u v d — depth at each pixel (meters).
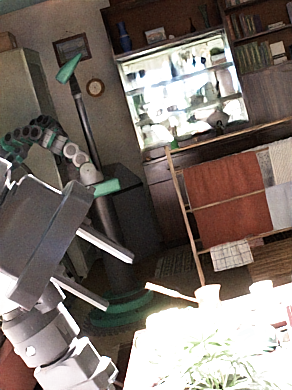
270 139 5.515
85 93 6.038
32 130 3.934
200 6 5.857
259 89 5.623
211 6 5.852
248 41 5.874
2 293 0.864
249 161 3.994
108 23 5.908
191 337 1.167
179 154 5.572
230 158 4.001
